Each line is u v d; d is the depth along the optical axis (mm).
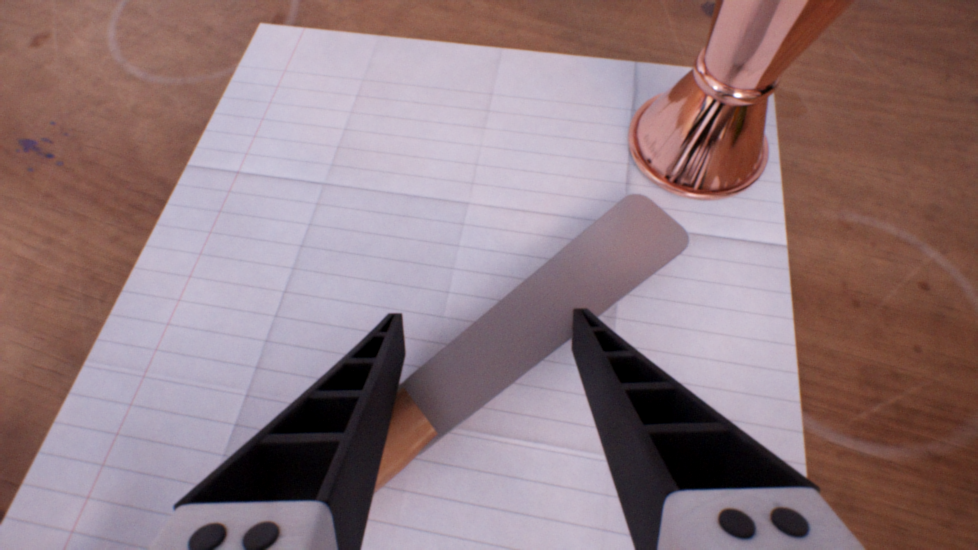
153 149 183
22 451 139
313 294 156
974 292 150
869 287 152
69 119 191
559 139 178
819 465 132
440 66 195
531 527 127
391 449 120
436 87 191
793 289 153
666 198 167
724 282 153
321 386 101
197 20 212
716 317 149
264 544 62
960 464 131
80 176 179
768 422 136
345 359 111
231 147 181
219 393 144
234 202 171
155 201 173
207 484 73
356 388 112
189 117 189
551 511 128
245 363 147
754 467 79
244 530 65
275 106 189
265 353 148
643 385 98
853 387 140
